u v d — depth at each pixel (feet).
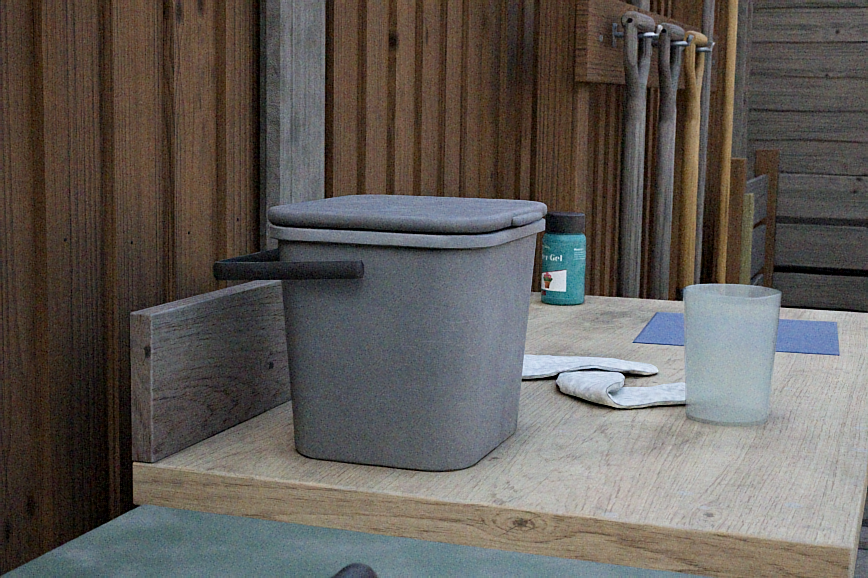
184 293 4.319
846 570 3.002
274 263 3.490
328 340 3.547
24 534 3.638
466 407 3.513
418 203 3.811
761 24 16.191
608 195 10.098
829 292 15.676
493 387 3.665
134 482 3.590
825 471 3.598
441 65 6.522
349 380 3.548
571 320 6.030
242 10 4.599
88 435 3.889
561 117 7.189
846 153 16.049
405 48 6.037
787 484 3.468
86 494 3.893
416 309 3.448
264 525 2.640
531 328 5.800
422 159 6.286
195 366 3.745
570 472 3.548
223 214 4.539
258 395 4.119
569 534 3.206
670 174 8.490
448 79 6.567
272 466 3.560
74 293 3.769
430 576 2.372
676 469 3.594
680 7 10.907
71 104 3.704
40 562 2.411
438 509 3.309
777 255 15.821
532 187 8.156
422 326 3.451
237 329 3.965
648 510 3.227
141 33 4.017
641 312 6.295
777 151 15.541
